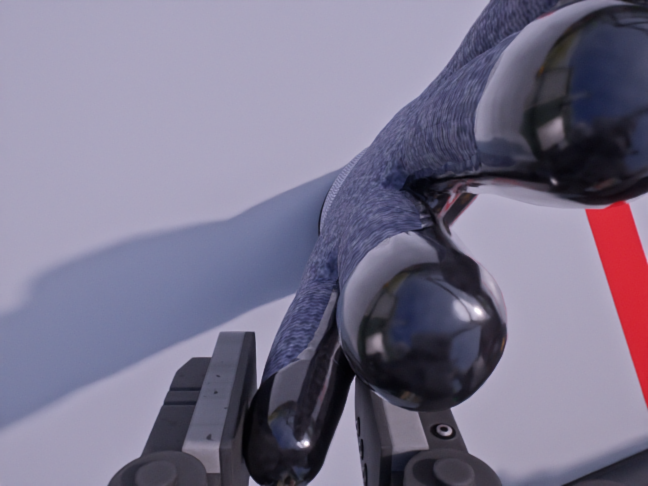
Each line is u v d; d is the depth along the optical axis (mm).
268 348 288
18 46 287
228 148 287
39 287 288
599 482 67
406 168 123
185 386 94
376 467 79
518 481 288
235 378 90
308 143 287
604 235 287
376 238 70
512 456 288
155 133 287
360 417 102
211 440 75
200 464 69
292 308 120
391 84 287
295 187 287
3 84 287
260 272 287
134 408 288
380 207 86
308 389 90
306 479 84
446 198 125
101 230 288
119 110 287
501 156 51
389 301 52
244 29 287
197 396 92
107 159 287
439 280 52
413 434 77
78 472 288
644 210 287
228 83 287
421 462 70
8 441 288
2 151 287
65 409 288
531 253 287
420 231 63
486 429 288
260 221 287
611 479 276
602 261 287
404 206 84
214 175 287
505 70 50
